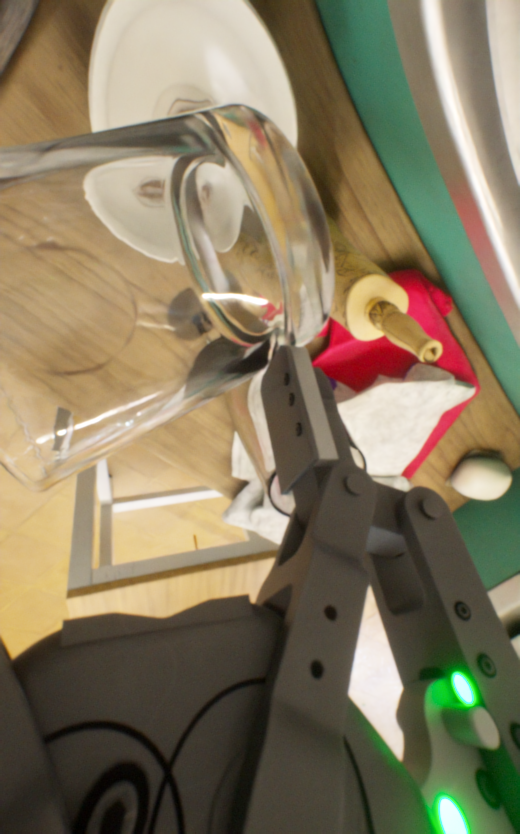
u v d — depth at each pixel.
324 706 0.072
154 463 1.418
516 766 0.083
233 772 0.068
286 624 0.079
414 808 0.075
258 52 0.262
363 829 0.072
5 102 0.281
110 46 0.246
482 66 0.208
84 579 0.706
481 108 0.217
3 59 0.472
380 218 0.378
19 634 1.708
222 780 0.068
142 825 0.063
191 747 0.069
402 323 0.237
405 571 0.117
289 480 0.116
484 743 0.083
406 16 0.202
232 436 0.471
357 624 0.080
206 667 0.074
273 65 0.260
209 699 0.072
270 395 0.130
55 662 0.069
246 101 0.291
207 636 0.077
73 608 0.694
